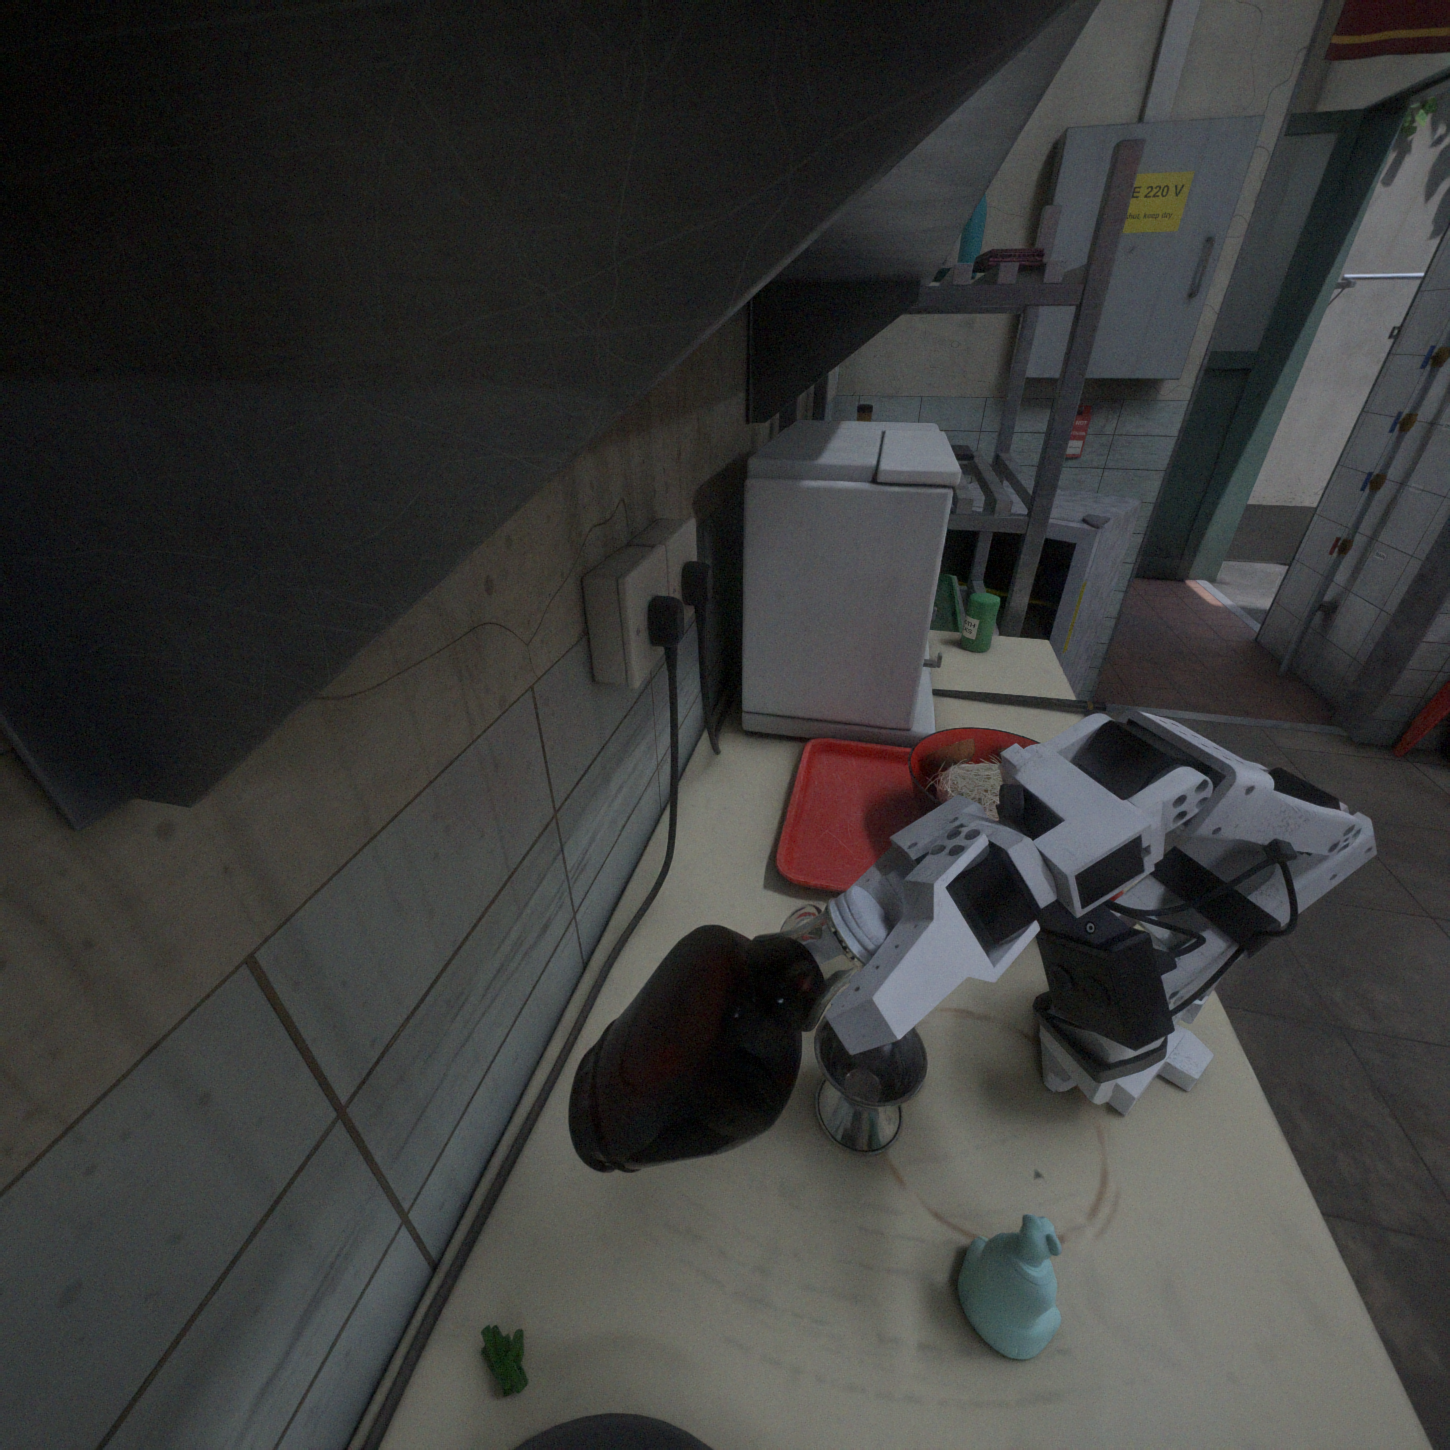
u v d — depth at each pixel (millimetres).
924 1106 415
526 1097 420
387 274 90
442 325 92
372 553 114
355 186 85
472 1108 373
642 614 455
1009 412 1366
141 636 139
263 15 78
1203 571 3788
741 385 817
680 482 618
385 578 116
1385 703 2227
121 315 102
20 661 145
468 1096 367
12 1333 163
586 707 465
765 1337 320
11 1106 158
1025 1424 294
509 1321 325
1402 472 2325
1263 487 3935
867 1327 323
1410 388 2334
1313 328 3136
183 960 195
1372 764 2199
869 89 69
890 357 2038
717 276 81
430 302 90
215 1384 224
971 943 226
